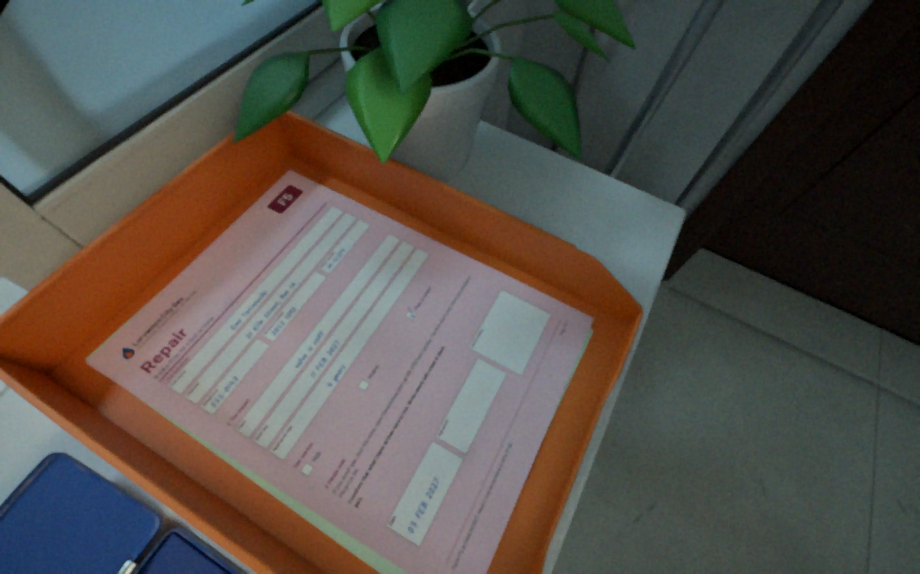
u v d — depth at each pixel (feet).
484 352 0.994
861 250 3.345
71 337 0.906
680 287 3.860
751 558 2.842
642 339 3.574
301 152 1.211
